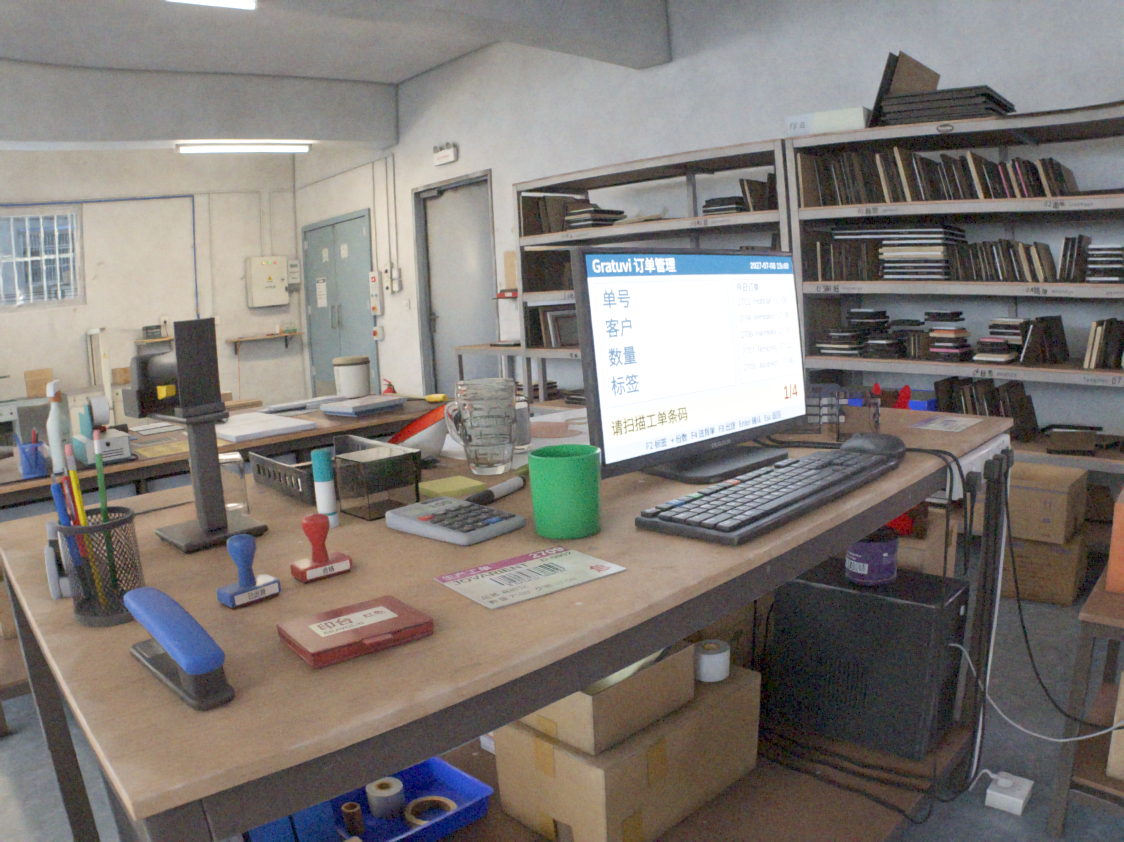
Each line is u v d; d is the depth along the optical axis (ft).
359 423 9.090
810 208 11.213
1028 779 5.259
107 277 23.297
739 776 4.989
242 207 26.412
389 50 18.955
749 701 4.945
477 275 21.447
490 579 2.580
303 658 1.997
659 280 3.716
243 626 2.230
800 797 4.691
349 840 3.678
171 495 3.973
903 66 10.248
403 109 22.311
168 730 1.599
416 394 23.724
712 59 14.827
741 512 2.973
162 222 24.417
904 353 11.012
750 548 2.751
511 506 3.504
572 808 4.273
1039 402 11.474
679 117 15.673
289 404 10.316
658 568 2.619
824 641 5.296
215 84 18.563
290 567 2.639
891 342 11.014
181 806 1.403
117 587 2.368
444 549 2.939
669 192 16.201
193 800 1.407
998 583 4.862
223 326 26.437
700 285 3.908
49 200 21.550
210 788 1.432
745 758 5.009
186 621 1.818
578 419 5.740
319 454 3.218
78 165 22.094
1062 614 8.072
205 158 25.174
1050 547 8.361
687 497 3.234
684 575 2.536
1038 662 7.072
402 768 1.785
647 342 3.667
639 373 3.635
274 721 1.673
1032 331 9.182
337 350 26.687
